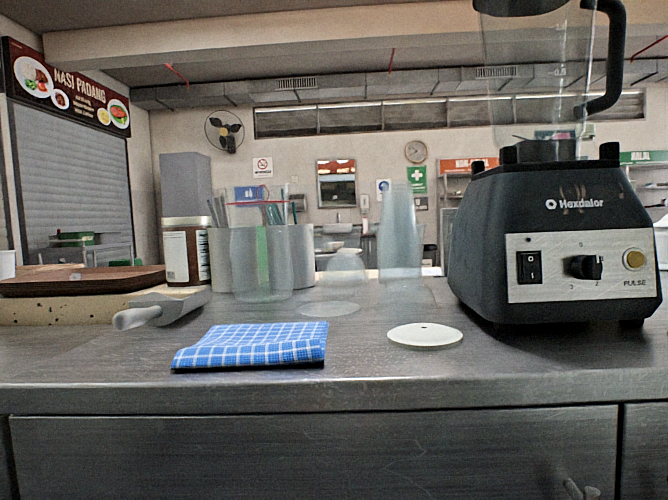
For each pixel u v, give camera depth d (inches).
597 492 12.11
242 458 14.22
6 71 126.66
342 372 14.23
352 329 19.70
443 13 133.16
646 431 13.47
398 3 133.63
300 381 13.68
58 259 137.56
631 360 13.85
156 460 14.39
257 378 14.00
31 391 14.12
